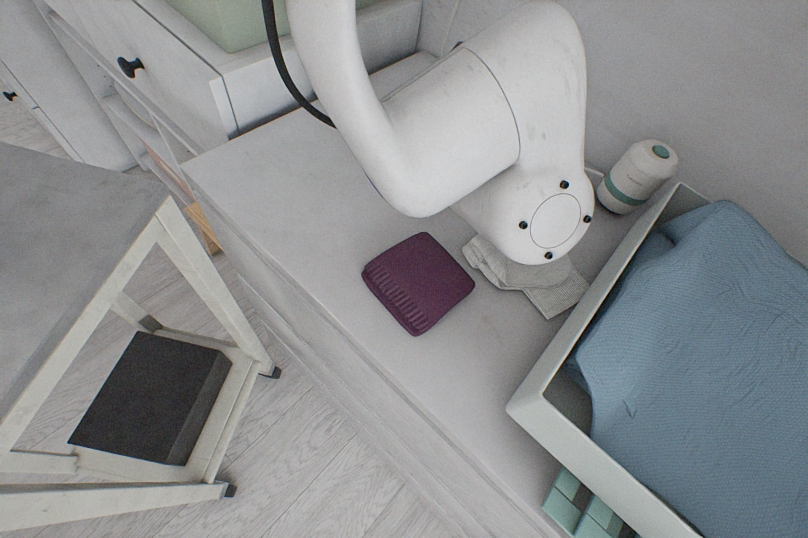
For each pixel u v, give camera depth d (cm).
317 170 47.9
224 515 90.5
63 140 114.1
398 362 37.3
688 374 36.2
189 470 75.7
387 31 59.4
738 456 33.5
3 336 30.2
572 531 30.4
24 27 92.0
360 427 83.0
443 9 61.1
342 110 16.3
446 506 67.4
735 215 38.3
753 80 41.6
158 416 70.8
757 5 38.1
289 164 47.6
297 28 15.2
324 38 14.3
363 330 38.3
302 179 46.8
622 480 26.8
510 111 18.7
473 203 26.1
